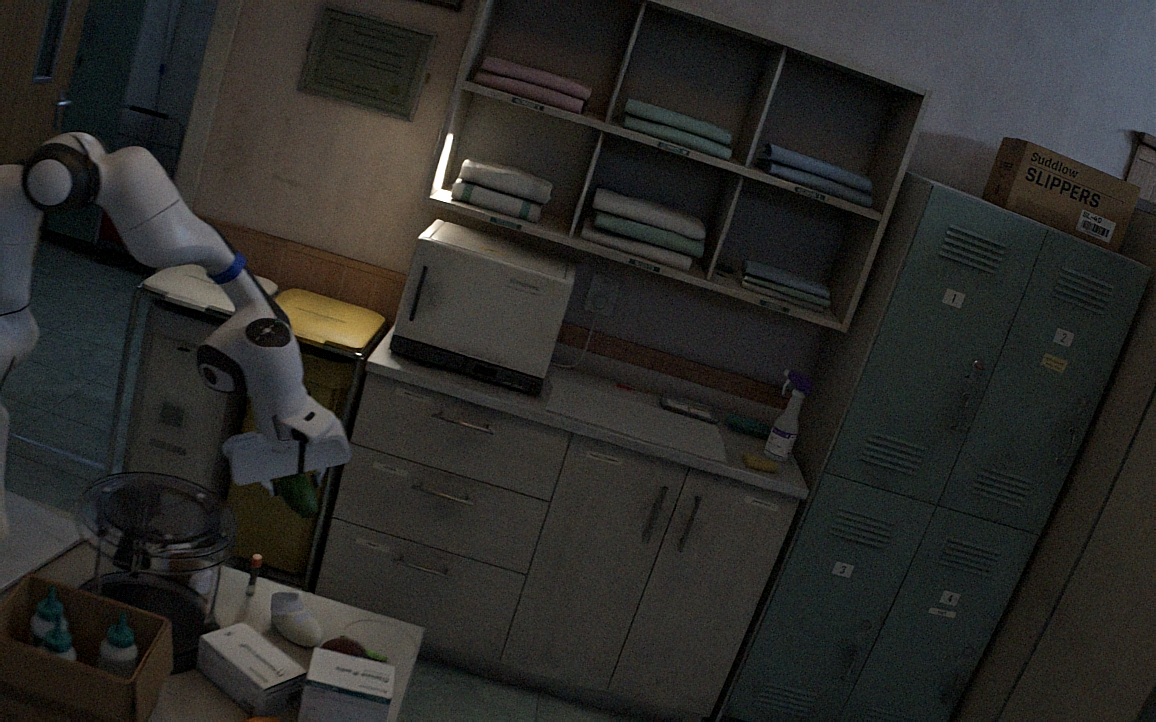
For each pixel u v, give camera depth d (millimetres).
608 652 3083
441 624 3060
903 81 2773
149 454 3028
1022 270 2776
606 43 3049
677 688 3120
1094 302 2798
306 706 1501
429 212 3204
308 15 3026
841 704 3172
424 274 2783
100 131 5441
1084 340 2832
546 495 2939
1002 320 2817
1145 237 2929
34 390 3941
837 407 2985
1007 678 3008
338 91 3087
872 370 2861
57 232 5655
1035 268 2774
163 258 1555
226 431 3122
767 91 2852
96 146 1530
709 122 2920
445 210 3202
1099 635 2606
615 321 3302
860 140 3127
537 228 2906
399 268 3255
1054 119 3103
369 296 3271
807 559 3027
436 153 2837
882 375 2865
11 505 1787
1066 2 2995
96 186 1481
